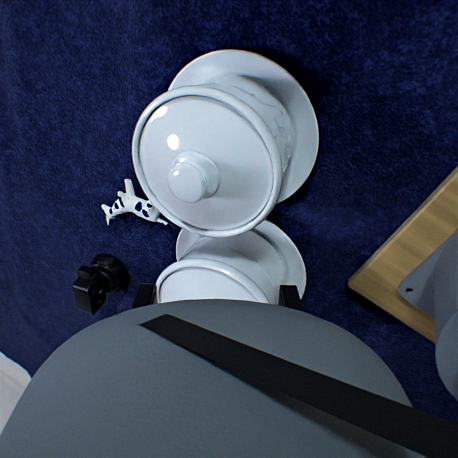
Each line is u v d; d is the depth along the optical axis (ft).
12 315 1.870
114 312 1.566
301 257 1.075
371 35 0.808
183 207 0.864
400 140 0.892
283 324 0.230
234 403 0.173
